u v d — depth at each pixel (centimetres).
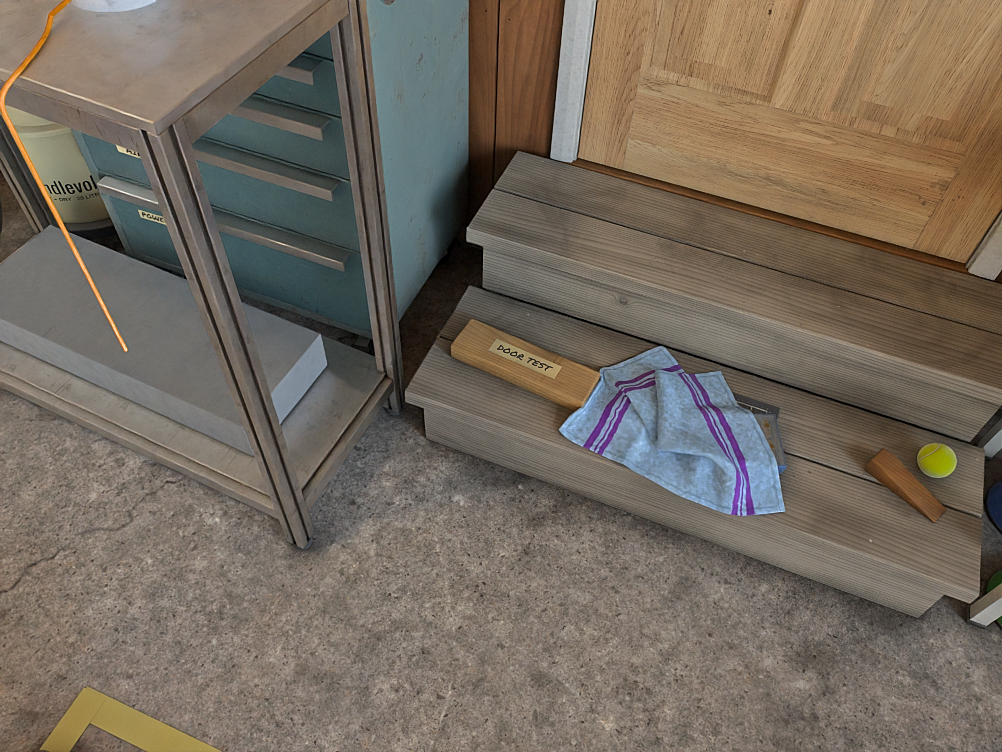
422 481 170.8
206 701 141.9
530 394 163.4
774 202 170.6
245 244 170.4
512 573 158.6
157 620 150.5
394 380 170.2
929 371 147.9
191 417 155.1
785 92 152.5
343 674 145.6
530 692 144.7
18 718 139.2
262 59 95.0
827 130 154.7
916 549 144.8
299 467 154.7
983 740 142.1
